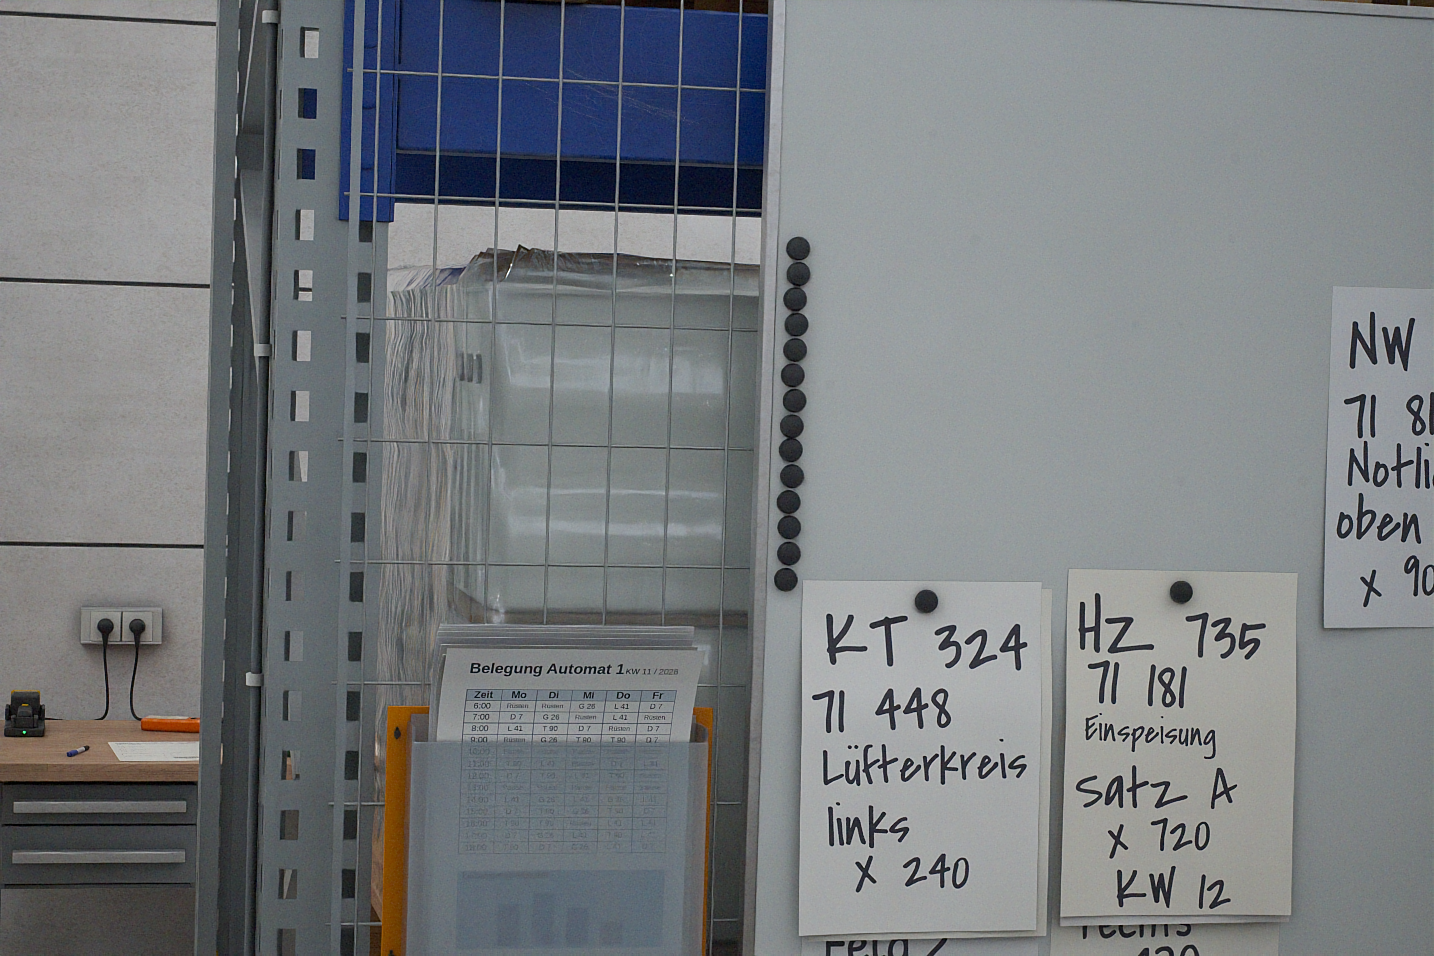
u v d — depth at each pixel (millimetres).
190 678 7249
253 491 3566
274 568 2482
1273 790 2594
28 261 7113
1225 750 2585
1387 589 2618
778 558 2497
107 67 7127
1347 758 2621
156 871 6518
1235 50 2562
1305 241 2586
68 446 7157
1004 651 2543
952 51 2508
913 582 2526
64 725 7005
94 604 7190
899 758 2521
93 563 7184
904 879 2527
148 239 7170
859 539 2514
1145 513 2568
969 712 2533
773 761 2509
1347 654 2615
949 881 2536
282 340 2473
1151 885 2575
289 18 2460
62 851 6448
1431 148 2606
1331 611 2603
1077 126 2535
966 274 2521
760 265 2497
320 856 2503
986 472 2535
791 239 2482
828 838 2509
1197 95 2557
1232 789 2587
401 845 2463
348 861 2508
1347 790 2622
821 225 2492
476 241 7341
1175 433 2570
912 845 2527
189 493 7224
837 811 2511
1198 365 2571
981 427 2532
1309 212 2585
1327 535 2602
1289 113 2576
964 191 2517
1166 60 2549
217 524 3495
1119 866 2568
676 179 2485
